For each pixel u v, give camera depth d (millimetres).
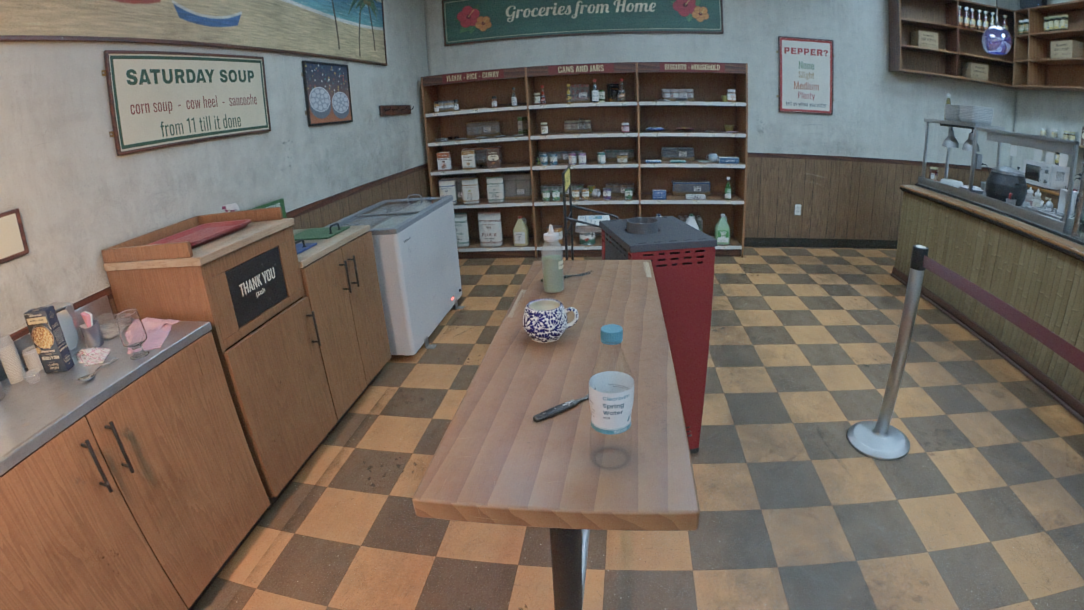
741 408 2550
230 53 2284
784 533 1719
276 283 2020
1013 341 2609
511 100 5247
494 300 4263
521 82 5166
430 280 3563
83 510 1017
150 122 1811
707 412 2546
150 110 1801
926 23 4092
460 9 4956
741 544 1702
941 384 2518
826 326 3398
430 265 3561
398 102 4515
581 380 1049
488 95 5257
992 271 2841
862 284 4156
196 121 2094
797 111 4854
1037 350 2369
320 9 3065
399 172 4609
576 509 700
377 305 2949
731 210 5335
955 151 4676
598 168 5384
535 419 913
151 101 1799
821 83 4706
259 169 2637
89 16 1399
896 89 4582
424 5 4989
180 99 1971
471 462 813
